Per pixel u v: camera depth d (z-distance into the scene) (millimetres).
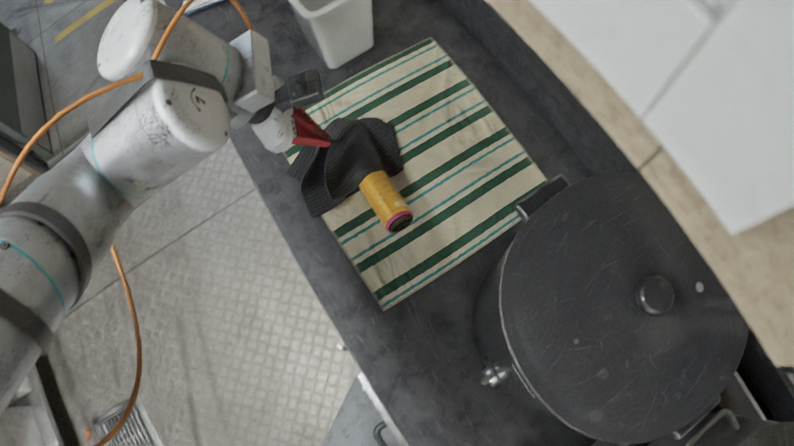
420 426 734
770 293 145
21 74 2001
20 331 259
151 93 370
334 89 943
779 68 75
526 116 902
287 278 1780
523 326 471
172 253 1835
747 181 100
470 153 882
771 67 77
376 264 823
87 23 2324
